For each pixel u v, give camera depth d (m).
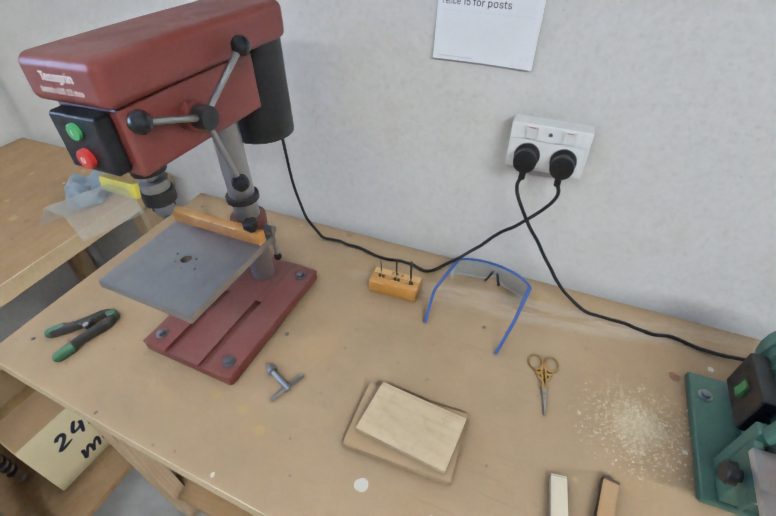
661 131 0.573
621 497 0.507
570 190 0.681
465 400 0.614
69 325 0.709
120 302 0.772
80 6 0.857
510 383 0.634
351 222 0.930
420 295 0.775
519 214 0.748
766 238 0.599
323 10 0.661
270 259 0.770
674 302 0.728
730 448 0.491
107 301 0.774
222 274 0.577
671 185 0.611
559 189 0.637
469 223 0.804
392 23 0.631
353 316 0.739
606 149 0.619
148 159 0.446
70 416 1.114
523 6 0.547
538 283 0.794
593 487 0.517
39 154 1.134
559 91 0.596
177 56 0.431
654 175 0.613
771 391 0.474
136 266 0.592
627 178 0.632
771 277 0.630
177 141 0.475
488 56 0.601
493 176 0.722
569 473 0.531
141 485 1.320
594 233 0.711
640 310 0.738
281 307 0.728
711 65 0.503
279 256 0.740
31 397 1.118
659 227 0.657
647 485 0.517
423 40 0.629
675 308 0.734
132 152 0.431
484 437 0.571
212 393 0.627
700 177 0.588
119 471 1.200
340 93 0.742
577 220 0.709
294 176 0.914
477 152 0.707
